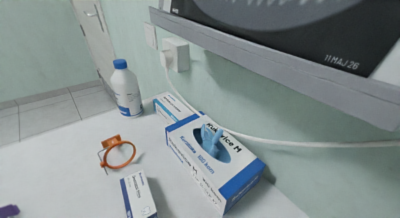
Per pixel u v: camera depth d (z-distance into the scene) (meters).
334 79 0.138
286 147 0.361
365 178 0.273
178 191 0.407
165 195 0.399
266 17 0.196
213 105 0.511
